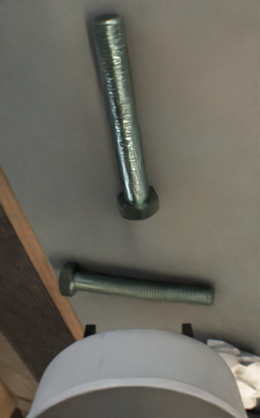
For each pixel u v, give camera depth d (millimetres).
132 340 155
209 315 267
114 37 159
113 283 252
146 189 202
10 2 172
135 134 184
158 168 206
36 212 248
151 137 196
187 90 177
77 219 243
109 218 236
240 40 159
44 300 1710
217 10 154
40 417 112
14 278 1665
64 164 220
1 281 1703
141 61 174
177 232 229
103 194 226
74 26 172
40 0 168
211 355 158
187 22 160
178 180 208
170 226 228
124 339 156
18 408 2576
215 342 281
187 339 162
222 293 251
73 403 110
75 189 229
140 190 199
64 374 146
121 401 106
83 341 163
